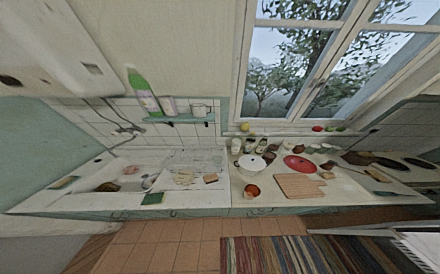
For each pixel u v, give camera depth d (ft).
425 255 1.360
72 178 1.986
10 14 0.782
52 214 2.004
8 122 1.594
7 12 0.772
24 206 1.604
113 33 1.290
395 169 2.382
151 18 1.206
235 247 2.952
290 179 2.077
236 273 2.553
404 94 2.035
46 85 1.095
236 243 3.026
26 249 2.856
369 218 3.658
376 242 3.104
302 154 2.888
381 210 3.897
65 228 2.140
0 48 0.877
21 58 0.929
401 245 1.484
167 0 1.115
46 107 1.940
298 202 1.733
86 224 2.472
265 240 3.094
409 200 1.793
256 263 2.697
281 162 2.585
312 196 1.774
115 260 2.711
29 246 2.908
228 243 3.023
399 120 2.446
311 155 2.855
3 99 1.558
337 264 2.708
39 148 1.864
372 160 2.329
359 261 2.757
